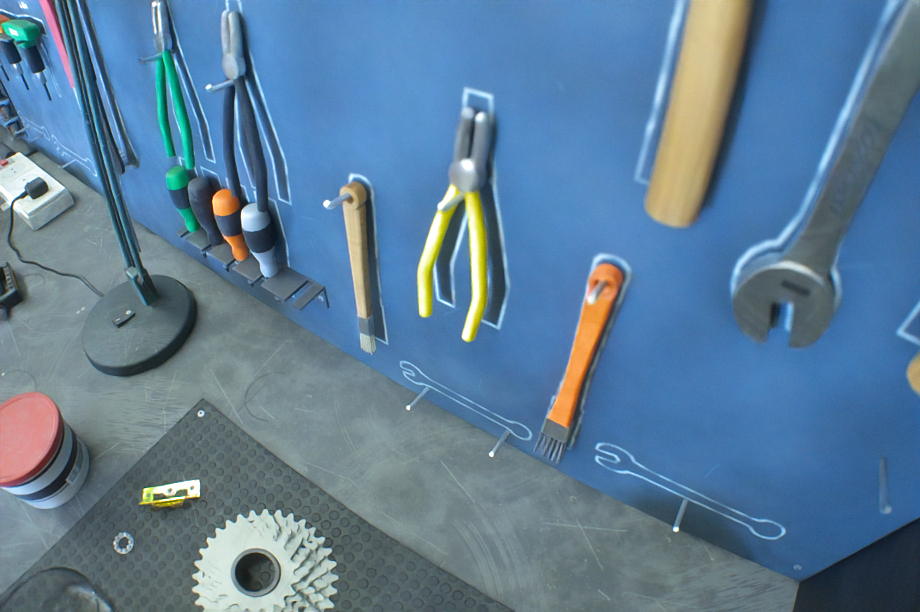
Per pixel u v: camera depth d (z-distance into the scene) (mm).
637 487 422
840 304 227
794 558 362
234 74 359
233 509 438
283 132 392
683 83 191
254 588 387
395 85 305
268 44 340
